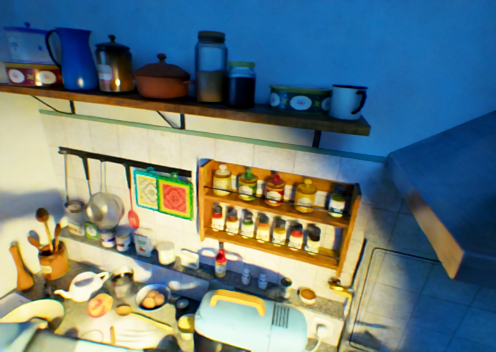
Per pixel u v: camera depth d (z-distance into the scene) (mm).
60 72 963
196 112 717
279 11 753
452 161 563
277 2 746
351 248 940
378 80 738
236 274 1141
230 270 1159
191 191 1022
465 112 703
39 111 1165
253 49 811
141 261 1214
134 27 904
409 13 666
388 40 699
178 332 1025
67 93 832
